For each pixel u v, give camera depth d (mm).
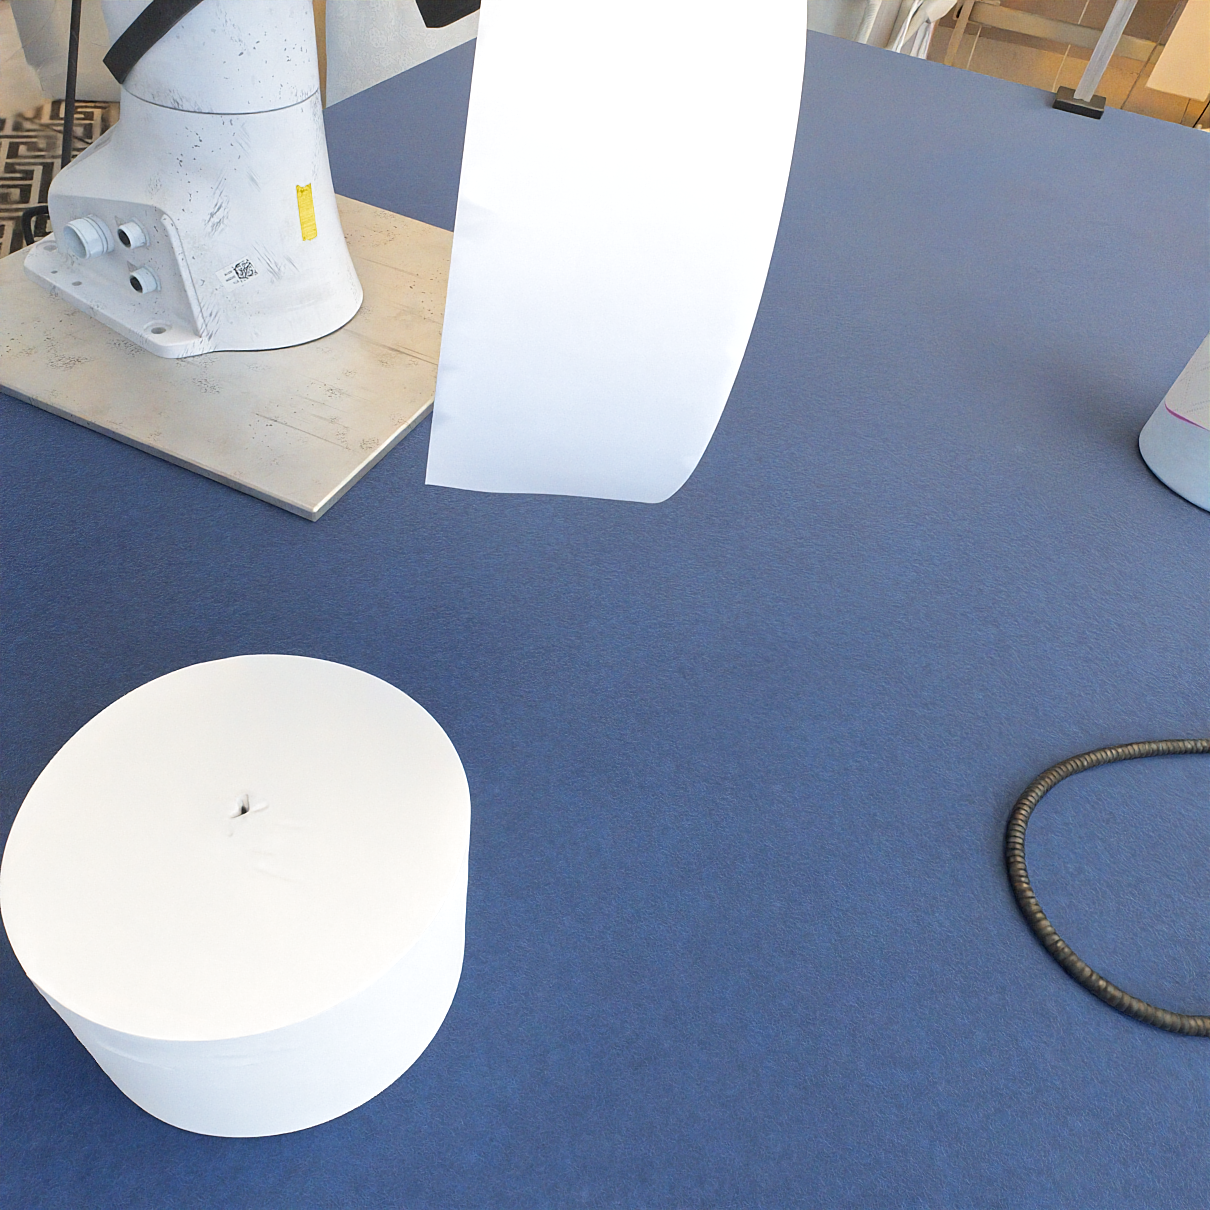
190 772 294
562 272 183
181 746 300
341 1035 268
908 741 457
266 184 546
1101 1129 344
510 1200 307
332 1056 276
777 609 509
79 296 605
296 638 457
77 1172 299
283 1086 278
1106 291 831
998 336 750
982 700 481
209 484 525
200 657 443
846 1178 323
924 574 543
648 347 194
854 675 483
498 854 391
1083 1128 343
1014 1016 369
